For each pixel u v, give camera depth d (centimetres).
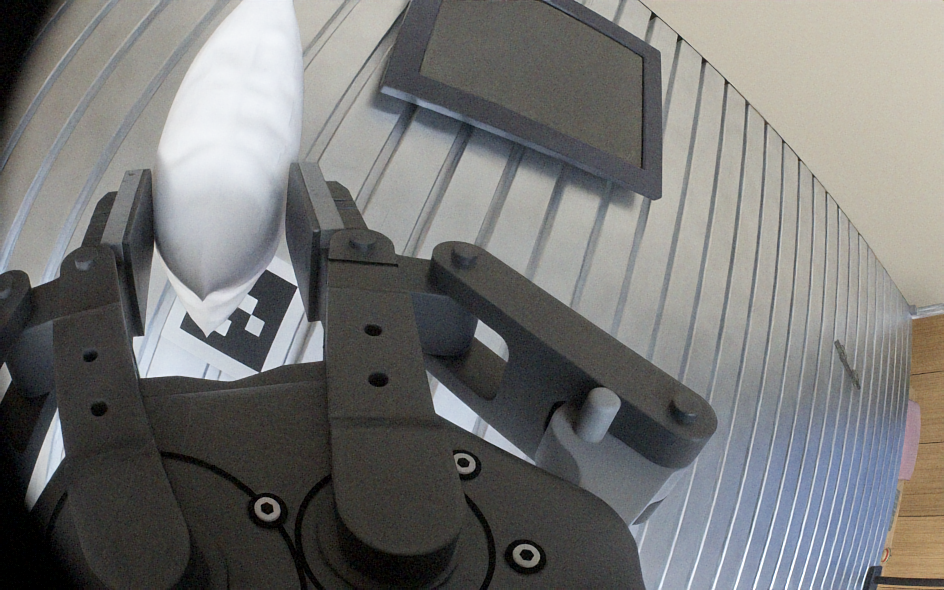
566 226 43.5
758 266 59.2
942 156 57.9
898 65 48.9
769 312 59.0
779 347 59.3
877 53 49.1
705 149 57.1
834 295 71.2
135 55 24.8
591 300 43.7
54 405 5.5
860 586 70.5
